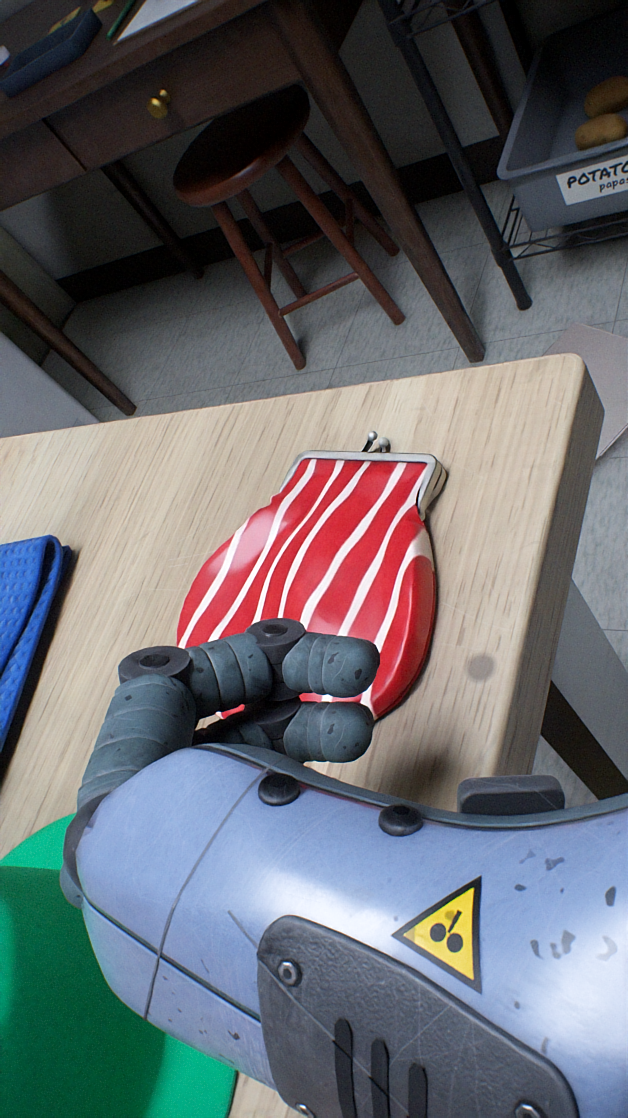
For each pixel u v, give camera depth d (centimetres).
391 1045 9.1
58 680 33.2
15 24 178.8
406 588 24.6
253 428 35.2
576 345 143.9
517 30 154.5
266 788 11.3
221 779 11.7
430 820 10.8
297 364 186.7
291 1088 10.6
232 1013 10.9
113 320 253.7
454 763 22.3
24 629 34.7
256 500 32.6
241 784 11.6
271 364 195.3
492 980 8.6
